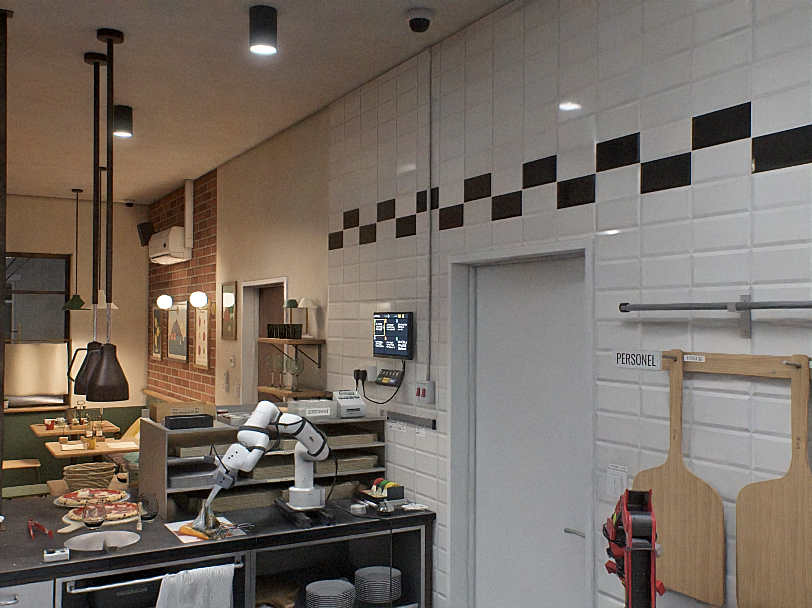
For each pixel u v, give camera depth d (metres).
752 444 2.192
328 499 3.539
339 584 3.596
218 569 3.059
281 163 5.299
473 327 3.515
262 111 4.809
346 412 3.905
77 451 6.275
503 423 3.340
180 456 3.496
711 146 2.320
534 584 3.156
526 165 3.054
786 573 2.058
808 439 2.053
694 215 2.368
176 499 3.778
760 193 2.180
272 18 3.221
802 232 2.073
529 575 3.183
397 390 3.836
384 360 4.024
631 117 2.590
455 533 3.472
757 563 2.130
